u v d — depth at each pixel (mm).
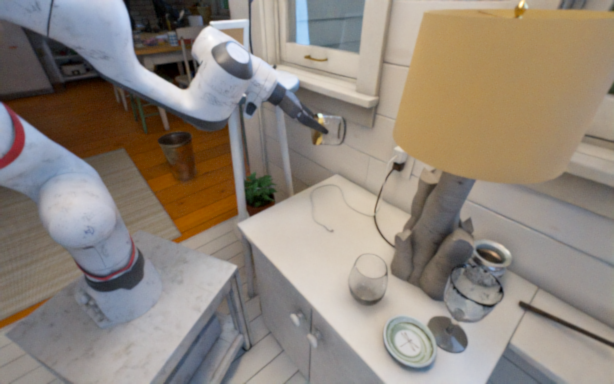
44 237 1563
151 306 707
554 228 572
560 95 308
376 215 845
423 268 615
